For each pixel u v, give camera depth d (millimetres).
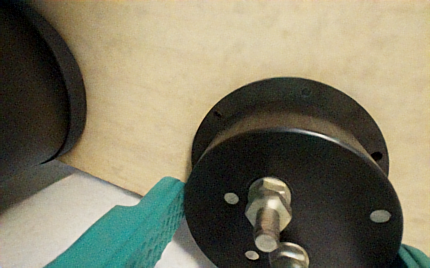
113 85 128
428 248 110
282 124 67
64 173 185
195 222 86
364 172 62
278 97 97
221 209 80
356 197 65
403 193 105
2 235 130
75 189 172
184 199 84
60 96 117
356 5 86
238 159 72
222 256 88
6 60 95
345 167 63
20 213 144
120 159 145
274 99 97
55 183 173
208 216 83
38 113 107
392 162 101
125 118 133
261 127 68
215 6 100
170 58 113
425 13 82
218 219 82
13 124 98
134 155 141
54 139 123
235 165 73
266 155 69
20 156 108
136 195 182
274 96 97
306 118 73
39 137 112
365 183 63
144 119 130
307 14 91
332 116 91
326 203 69
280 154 67
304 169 67
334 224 70
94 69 128
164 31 110
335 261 75
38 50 109
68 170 189
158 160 137
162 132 129
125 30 115
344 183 65
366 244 70
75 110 126
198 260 143
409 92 91
